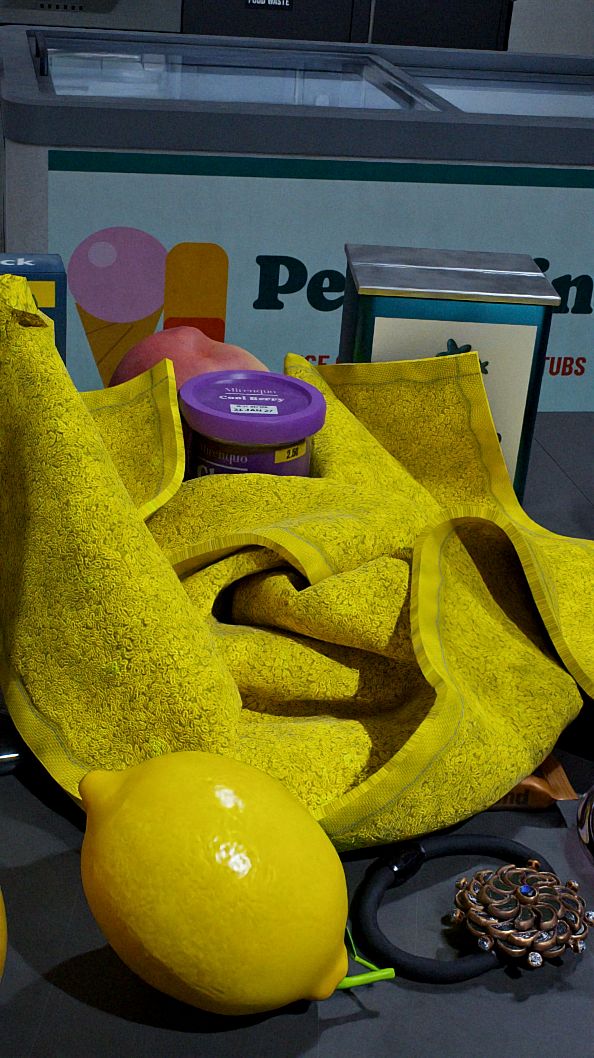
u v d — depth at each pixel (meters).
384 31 4.022
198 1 3.891
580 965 0.431
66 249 2.045
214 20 3.920
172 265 2.086
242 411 0.598
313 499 0.569
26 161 1.987
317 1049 0.393
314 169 2.065
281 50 2.611
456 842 0.469
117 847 0.374
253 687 0.514
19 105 1.952
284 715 0.528
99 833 0.381
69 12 3.839
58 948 0.420
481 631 0.509
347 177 2.080
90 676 0.475
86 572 0.477
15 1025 0.393
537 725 0.483
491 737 0.463
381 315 0.661
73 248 2.047
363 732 0.492
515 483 0.702
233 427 0.585
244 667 0.510
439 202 2.124
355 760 0.481
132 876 0.370
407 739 0.489
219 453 0.598
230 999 0.377
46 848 0.459
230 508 0.579
